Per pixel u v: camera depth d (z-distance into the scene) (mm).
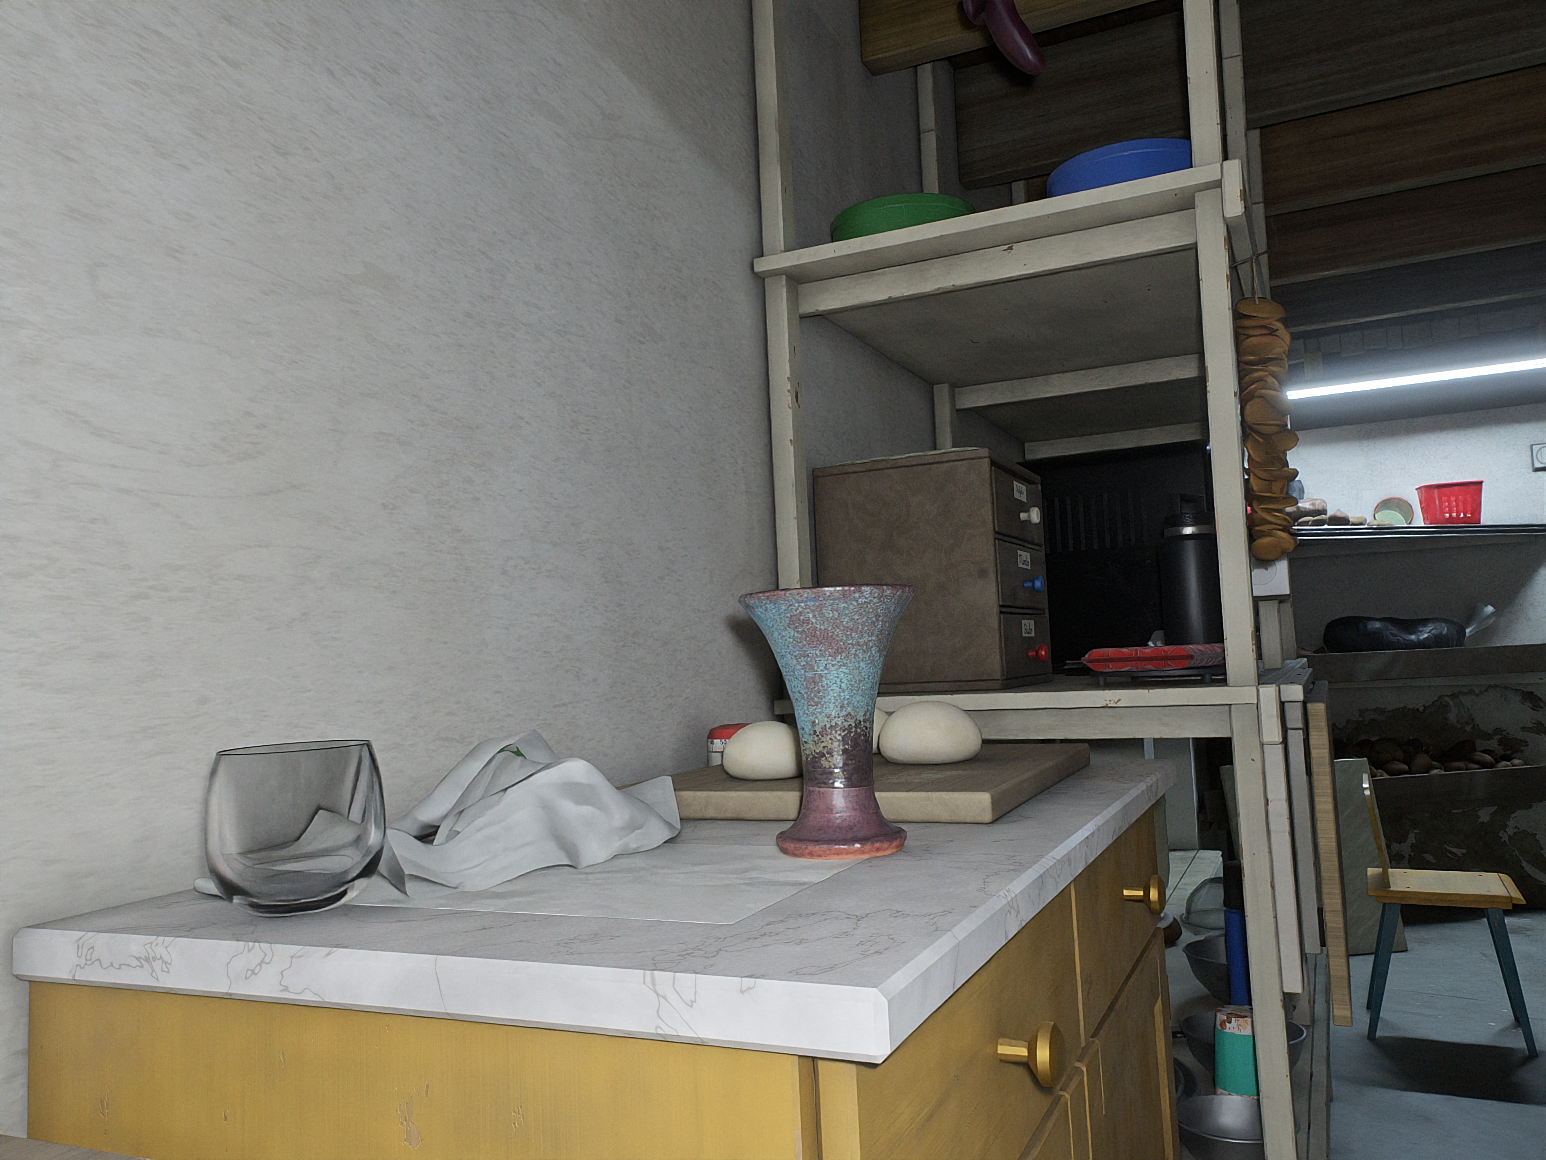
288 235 834
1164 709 1361
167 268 745
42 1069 626
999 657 1482
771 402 1536
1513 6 2091
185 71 768
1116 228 1406
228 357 780
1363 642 4136
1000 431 2682
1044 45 2432
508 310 1055
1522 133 2541
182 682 733
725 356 1442
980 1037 608
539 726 1054
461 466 982
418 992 514
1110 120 2368
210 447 763
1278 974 1262
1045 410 2493
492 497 1016
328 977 536
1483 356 4120
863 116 1968
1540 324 3994
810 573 1547
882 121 2057
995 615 1485
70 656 670
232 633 768
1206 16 1330
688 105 1399
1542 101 2529
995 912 569
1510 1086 2619
